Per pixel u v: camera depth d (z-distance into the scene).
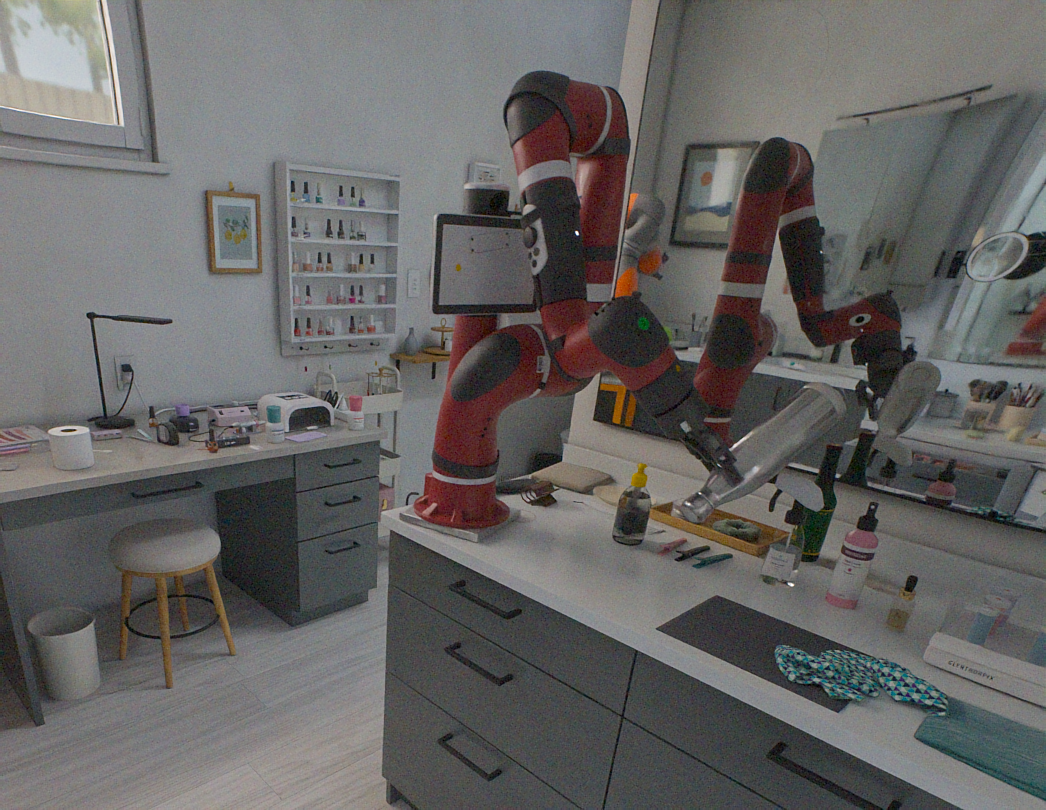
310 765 2.056
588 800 1.320
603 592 1.229
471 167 3.241
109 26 2.200
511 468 4.242
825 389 1.125
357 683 2.440
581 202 1.275
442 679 1.565
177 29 2.292
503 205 1.251
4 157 2.099
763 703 0.979
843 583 1.204
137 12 2.246
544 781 1.398
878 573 1.362
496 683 1.369
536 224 1.145
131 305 2.502
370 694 2.385
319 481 2.525
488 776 1.472
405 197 3.085
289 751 2.107
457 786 1.628
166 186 2.436
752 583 1.293
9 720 2.175
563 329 1.160
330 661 2.558
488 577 1.366
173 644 2.613
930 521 1.326
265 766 2.044
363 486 2.671
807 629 1.143
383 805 1.927
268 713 2.267
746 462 1.123
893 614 1.207
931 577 1.334
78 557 2.698
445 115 3.069
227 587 3.047
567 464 1.865
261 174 2.638
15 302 2.263
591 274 1.302
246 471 2.315
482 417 1.336
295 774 2.020
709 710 1.075
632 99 1.541
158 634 2.672
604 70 3.588
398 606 1.621
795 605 1.220
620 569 1.321
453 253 1.232
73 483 1.950
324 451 2.493
